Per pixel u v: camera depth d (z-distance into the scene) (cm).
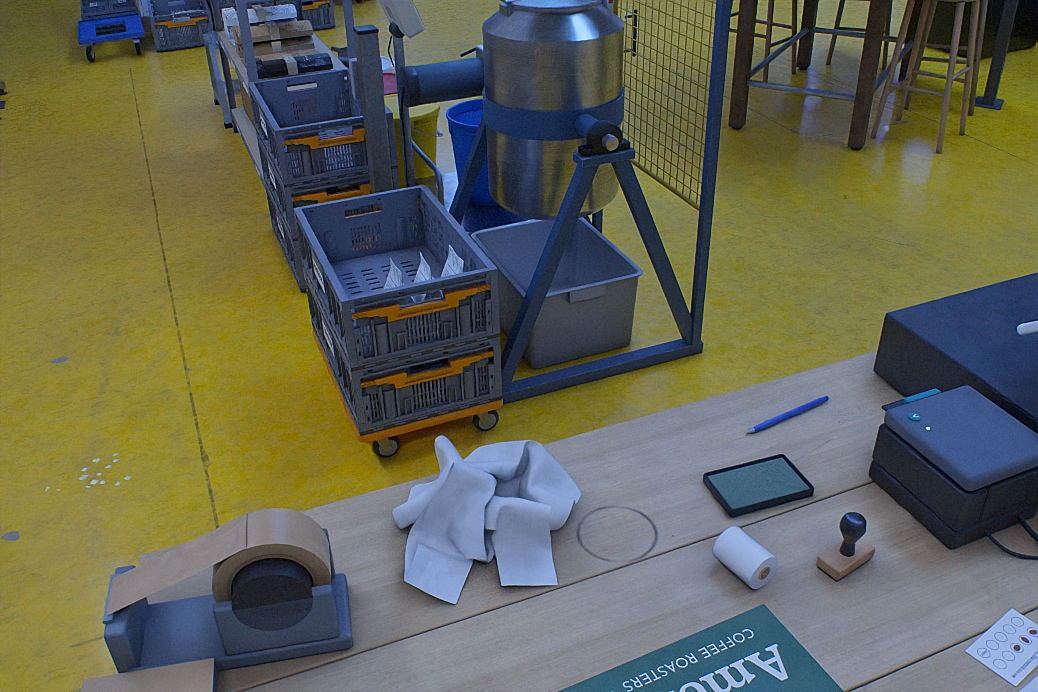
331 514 107.4
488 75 262.2
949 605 93.4
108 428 271.7
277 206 348.1
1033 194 397.6
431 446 261.5
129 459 259.3
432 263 279.9
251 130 452.2
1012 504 99.9
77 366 300.3
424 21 679.1
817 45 603.3
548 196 268.8
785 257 352.3
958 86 526.8
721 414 121.7
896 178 414.5
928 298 324.0
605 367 285.6
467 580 98.4
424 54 603.0
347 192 325.0
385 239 284.8
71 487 249.6
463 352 244.2
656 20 666.0
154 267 358.1
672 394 279.6
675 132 469.1
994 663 87.1
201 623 91.5
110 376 294.9
